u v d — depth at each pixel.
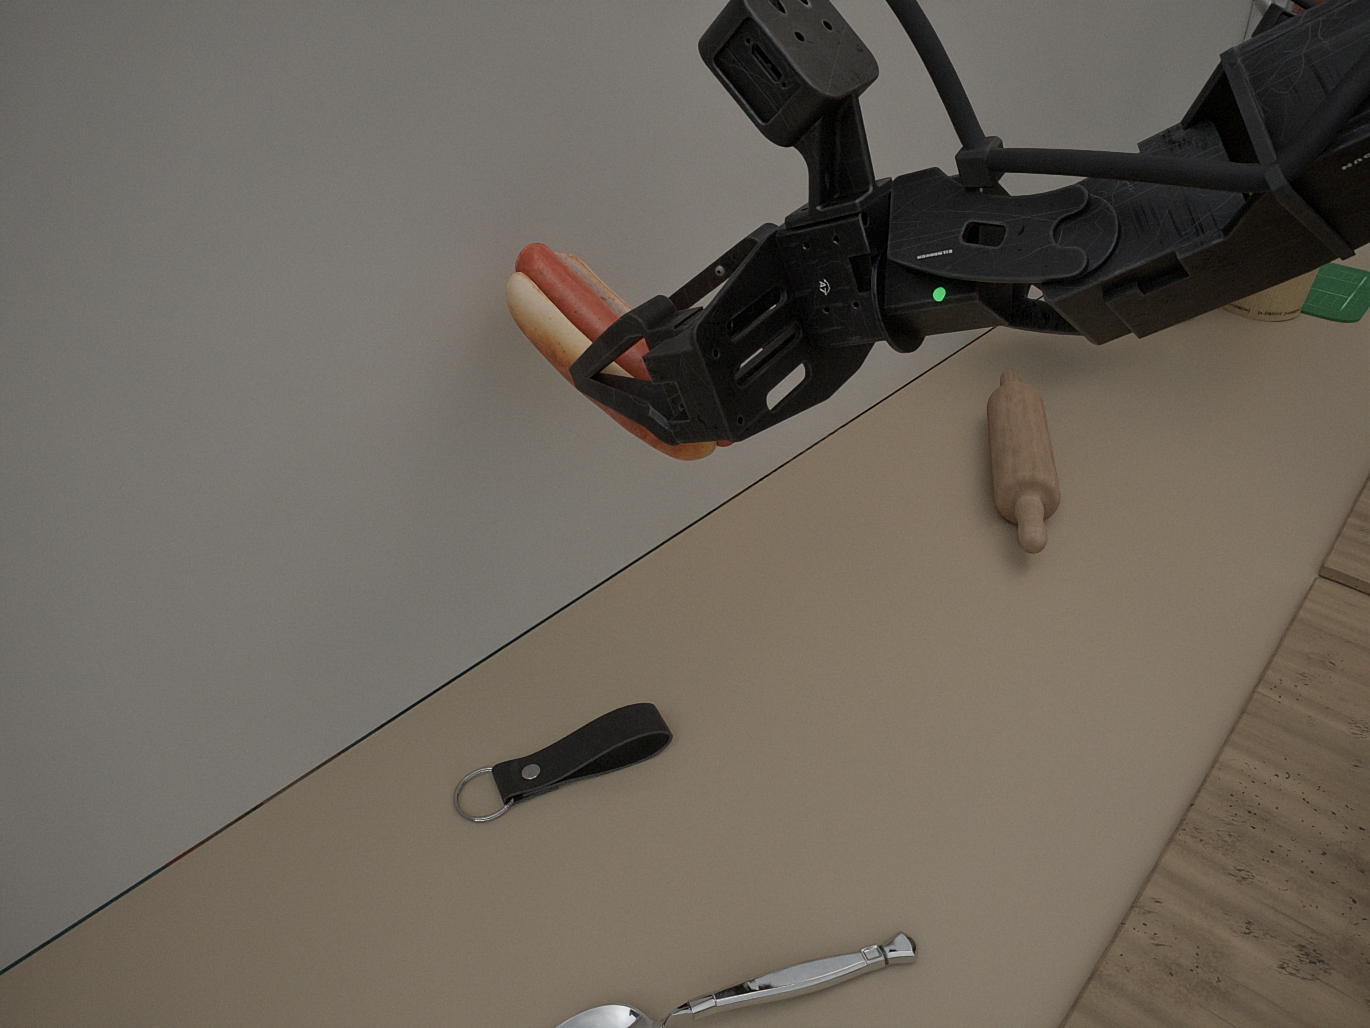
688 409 0.328
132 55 0.306
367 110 0.375
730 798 0.466
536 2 0.413
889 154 0.667
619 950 0.401
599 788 0.472
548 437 0.520
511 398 0.490
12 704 0.355
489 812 0.460
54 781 0.379
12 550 0.335
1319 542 0.628
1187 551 0.622
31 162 0.296
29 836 0.379
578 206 0.475
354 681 0.481
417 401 0.447
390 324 0.420
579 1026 0.369
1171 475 0.698
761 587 0.598
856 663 0.542
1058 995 0.380
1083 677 0.529
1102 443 0.736
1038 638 0.556
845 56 0.317
